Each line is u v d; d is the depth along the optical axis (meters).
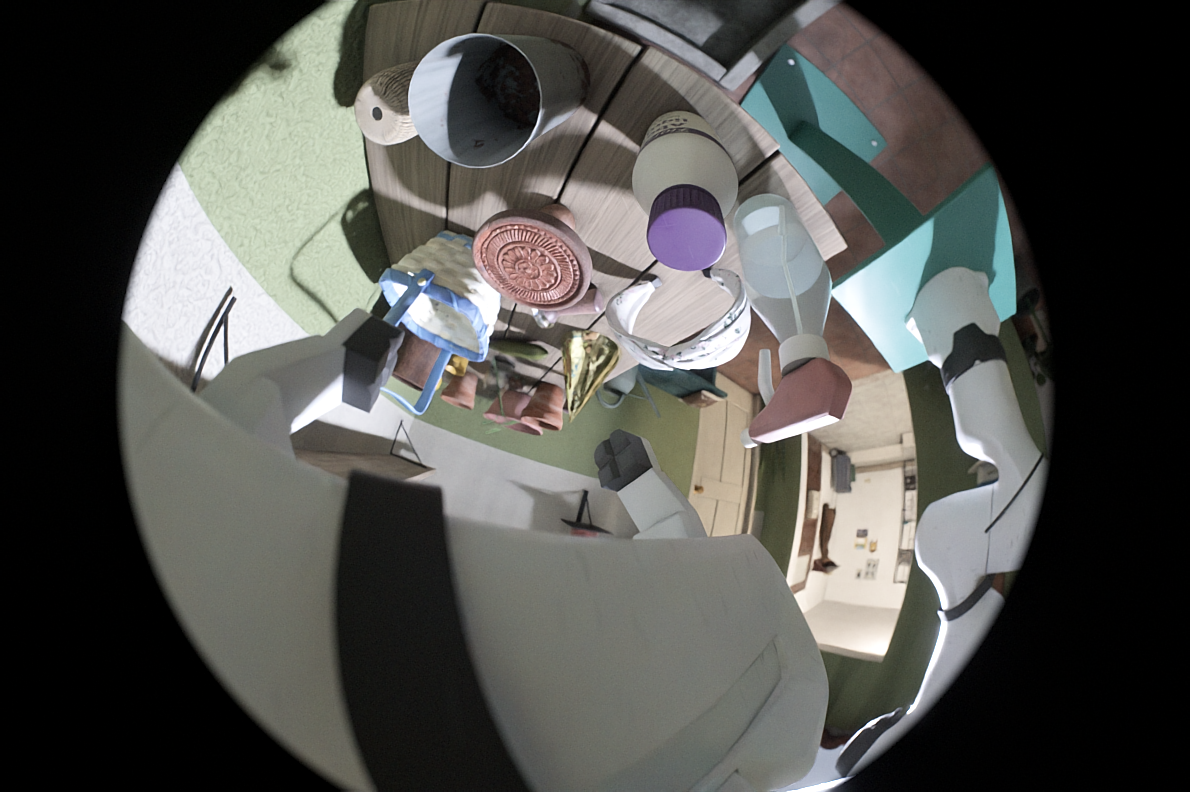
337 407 0.382
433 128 0.097
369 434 0.576
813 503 2.199
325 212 0.173
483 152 0.124
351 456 0.422
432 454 0.997
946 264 0.099
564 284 0.234
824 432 2.438
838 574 2.291
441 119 0.098
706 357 0.230
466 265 0.275
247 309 0.117
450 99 0.093
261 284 0.126
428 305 0.377
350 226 0.233
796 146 0.458
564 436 1.271
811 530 2.270
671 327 0.391
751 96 0.374
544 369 0.672
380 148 0.164
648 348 0.244
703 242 0.087
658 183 0.095
